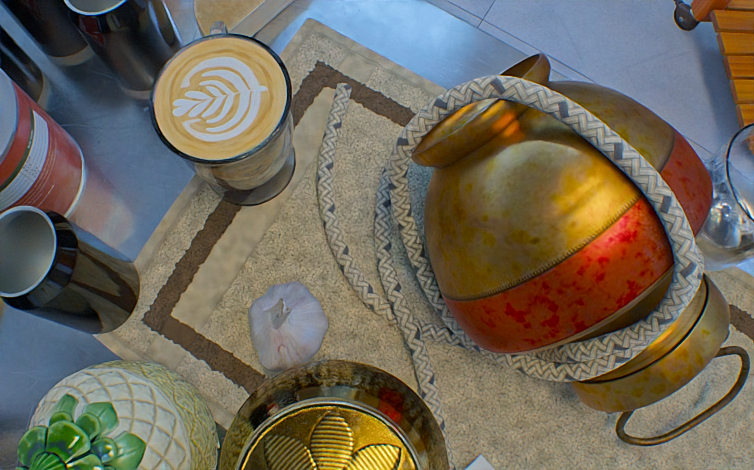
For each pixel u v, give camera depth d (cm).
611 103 32.9
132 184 49.6
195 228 48.2
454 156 34.6
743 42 131.2
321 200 47.6
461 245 34.1
